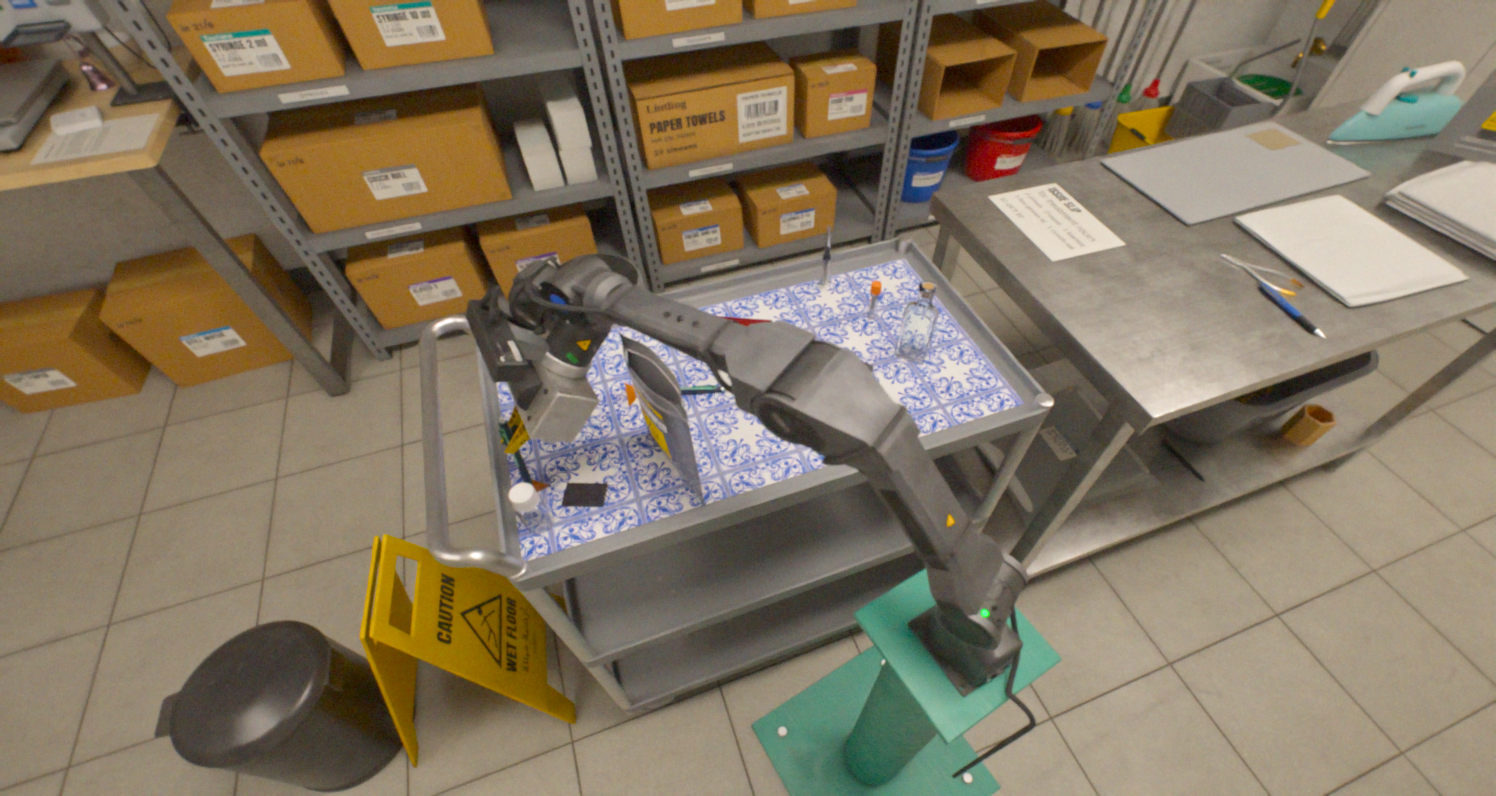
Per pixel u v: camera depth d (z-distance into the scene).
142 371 2.065
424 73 1.552
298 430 1.943
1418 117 1.332
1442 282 1.056
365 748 1.284
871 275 1.144
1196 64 2.954
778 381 0.535
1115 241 1.133
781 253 2.406
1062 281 1.062
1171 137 2.750
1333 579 1.650
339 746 1.216
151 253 2.063
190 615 1.574
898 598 0.756
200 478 1.831
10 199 1.826
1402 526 1.751
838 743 1.388
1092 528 1.525
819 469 0.877
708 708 1.443
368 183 1.718
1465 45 2.136
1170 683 1.483
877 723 0.976
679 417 0.693
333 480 1.829
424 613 1.101
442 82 1.580
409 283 1.993
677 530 0.794
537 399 0.709
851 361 0.545
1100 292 1.045
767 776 1.357
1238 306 1.024
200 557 1.674
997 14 2.343
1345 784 1.354
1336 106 1.471
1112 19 2.705
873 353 1.019
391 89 1.553
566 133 1.820
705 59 1.977
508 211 1.894
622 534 0.811
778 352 0.548
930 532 0.559
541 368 0.717
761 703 1.451
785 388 0.525
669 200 2.254
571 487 0.847
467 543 1.703
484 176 1.810
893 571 1.502
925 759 1.369
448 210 1.849
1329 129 1.400
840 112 2.095
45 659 1.505
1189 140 1.353
